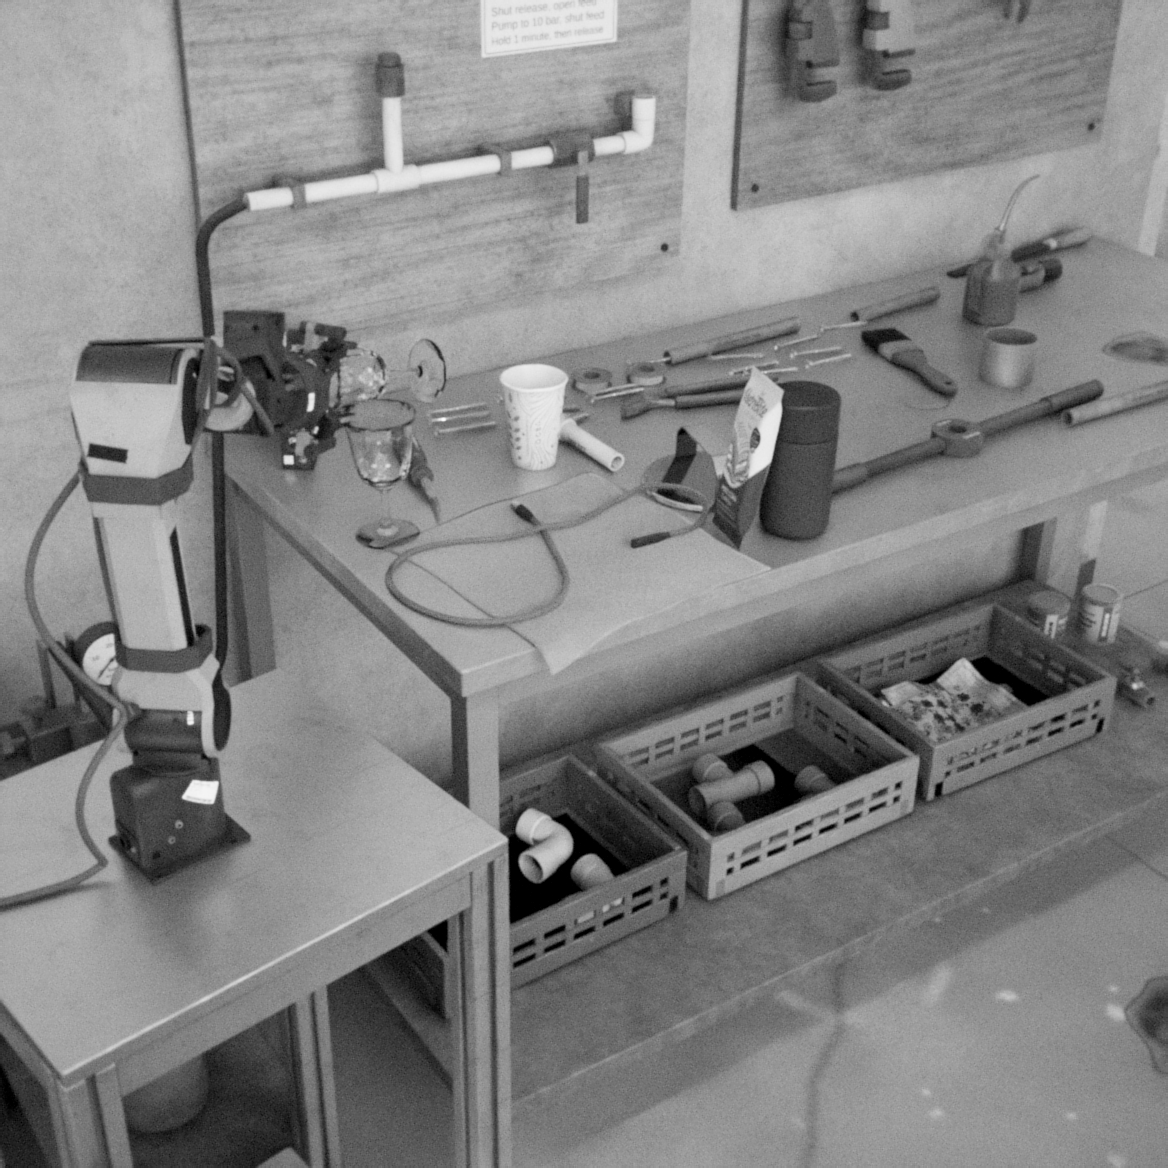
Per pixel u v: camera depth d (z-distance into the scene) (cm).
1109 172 282.3
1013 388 224.1
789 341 235.1
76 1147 122.1
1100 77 268.6
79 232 188.8
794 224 248.0
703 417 214.1
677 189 230.4
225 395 139.8
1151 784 255.7
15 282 187.2
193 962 128.5
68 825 143.1
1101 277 264.5
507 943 148.0
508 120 211.0
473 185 212.1
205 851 139.6
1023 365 222.8
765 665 287.0
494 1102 157.2
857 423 213.2
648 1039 207.4
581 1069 202.8
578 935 222.1
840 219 252.7
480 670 161.4
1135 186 287.6
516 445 198.6
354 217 204.7
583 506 191.3
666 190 229.4
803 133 239.2
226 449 203.5
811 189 244.5
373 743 154.4
